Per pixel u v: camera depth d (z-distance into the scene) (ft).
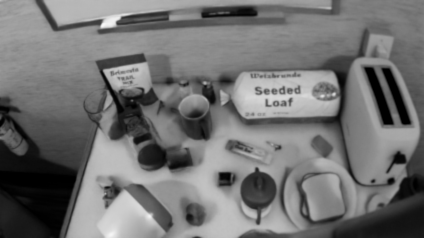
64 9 2.765
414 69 1.947
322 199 2.036
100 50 3.174
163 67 3.160
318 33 2.217
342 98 2.244
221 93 2.680
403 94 1.611
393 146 1.543
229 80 3.051
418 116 2.349
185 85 2.903
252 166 2.520
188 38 2.763
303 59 2.512
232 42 2.648
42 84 3.865
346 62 2.323
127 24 2.647
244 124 2.749
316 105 2.242
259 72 2.499
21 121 4.727
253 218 2.296
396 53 1.945
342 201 1.952
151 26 2.518
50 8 2.786
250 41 2.571
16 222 3.914
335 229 0.278
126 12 2.646
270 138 2.581
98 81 3.587
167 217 2.256
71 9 2.749
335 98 2.142
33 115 4.508
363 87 1.800
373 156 1.711
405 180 0.989
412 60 1.888
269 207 2.180
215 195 2.517
